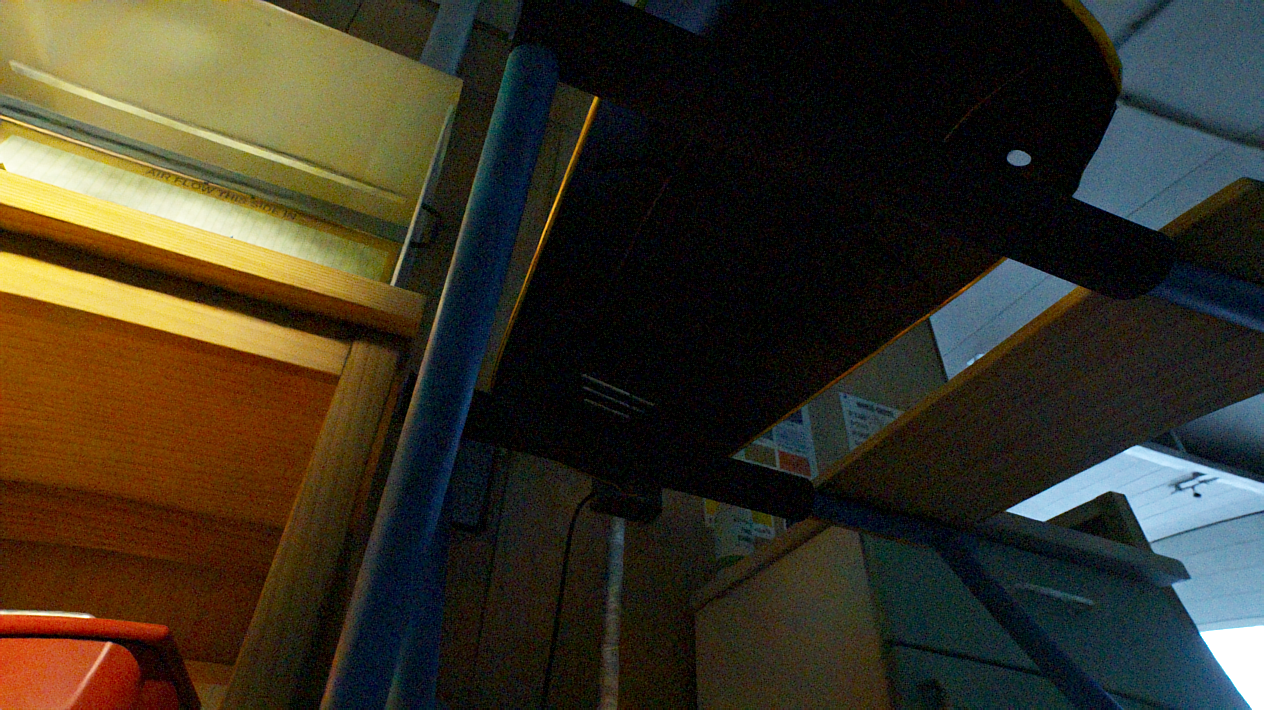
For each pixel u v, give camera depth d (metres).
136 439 0.897
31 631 0.520
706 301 0.574
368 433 0.638
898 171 0.374
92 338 0.739
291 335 0.670
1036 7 0.356
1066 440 0.618
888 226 0.504
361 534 1.172
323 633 1.071
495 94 1.996
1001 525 0.975
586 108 2.132
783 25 0.398
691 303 0.577
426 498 0.295
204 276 0.656
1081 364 0.538
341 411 0.640
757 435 0.657
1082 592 1.010
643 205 0.500
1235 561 4.081
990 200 0.388
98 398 0.827
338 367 0.669
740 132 0.358
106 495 1.023
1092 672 0.931
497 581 1.213
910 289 0.520
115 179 1.165
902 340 2.071
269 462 0.927
